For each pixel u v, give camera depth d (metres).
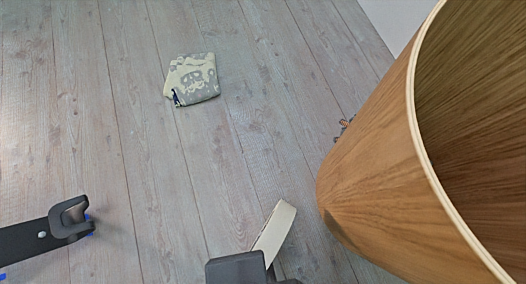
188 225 0.371
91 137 0.419
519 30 0.198
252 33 0.499
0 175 0.396
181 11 0.518
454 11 0.170
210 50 0.483
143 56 0.478
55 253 0.357
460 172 0.340
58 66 0.468
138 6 0.522
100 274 0.348
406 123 0.119
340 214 0.263
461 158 0.333
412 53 0.129
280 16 0.515
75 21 0.507
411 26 0.418
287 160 0.407
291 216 0.284
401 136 0.124
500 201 0.288
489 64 0.233
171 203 0.382
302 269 0.351
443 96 0.287
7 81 0.456
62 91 0.450
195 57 0.468
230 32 0.499
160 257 0.356
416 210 0.121
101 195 0.386
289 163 0.405
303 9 0.522
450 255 0.109
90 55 0.478
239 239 0.364
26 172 0.397
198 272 0.349
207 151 0.411
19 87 0.452
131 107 0.439
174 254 0.357
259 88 0.454
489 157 0.298
